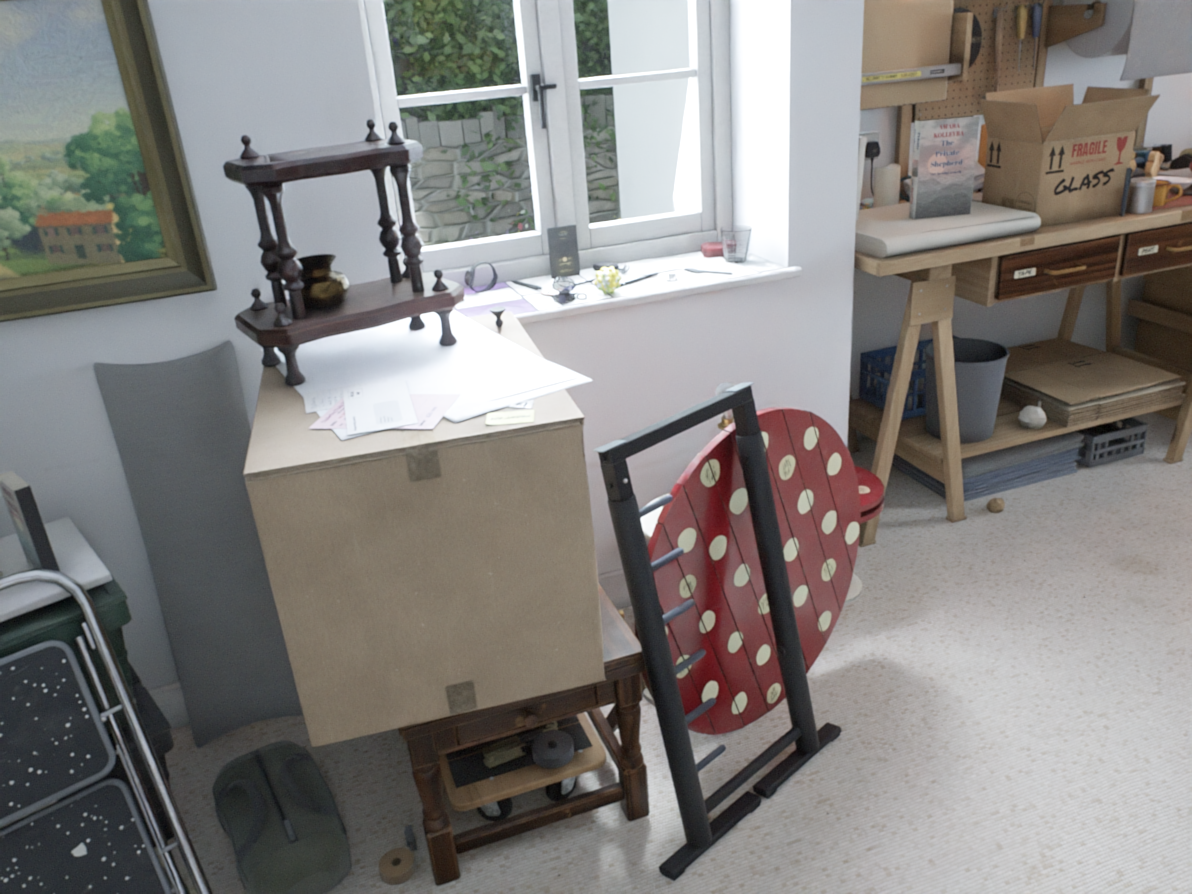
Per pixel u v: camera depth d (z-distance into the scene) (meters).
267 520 1.438
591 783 2.064
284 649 2.216
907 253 2.522
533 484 1.530
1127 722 2.113
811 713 2.045
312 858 1.798
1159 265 2.786
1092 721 2.124
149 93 1.812
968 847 1.837
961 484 2.912
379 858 1.918
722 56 2.510
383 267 2.115
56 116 1.789
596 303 2.291
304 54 1.909
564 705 1.802
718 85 2.535
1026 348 3.498
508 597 1.599
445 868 1.831
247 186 1.714
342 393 1.679
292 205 2.005
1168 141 3.567
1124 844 1.817
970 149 2.598
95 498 2.087
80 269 1.898
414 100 2.309
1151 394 3.100
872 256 2.520
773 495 2.058
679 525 1.873
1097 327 3.789
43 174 1.817
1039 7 3.095
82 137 1.816
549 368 1.721
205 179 1.931
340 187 2.024
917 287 2.579
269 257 1.765
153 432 2.022
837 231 2.475
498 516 1.536
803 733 2.048
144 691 1.988
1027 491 3.106
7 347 1.921
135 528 2.141
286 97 1.927
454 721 1.697
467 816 2.003
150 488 2.040
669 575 1.885
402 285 1.903
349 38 1.926
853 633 2.482
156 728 1.877
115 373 1.993
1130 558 2.706
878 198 2.910
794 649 1.998
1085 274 2.703
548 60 2.364
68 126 1.801
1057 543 2.806
